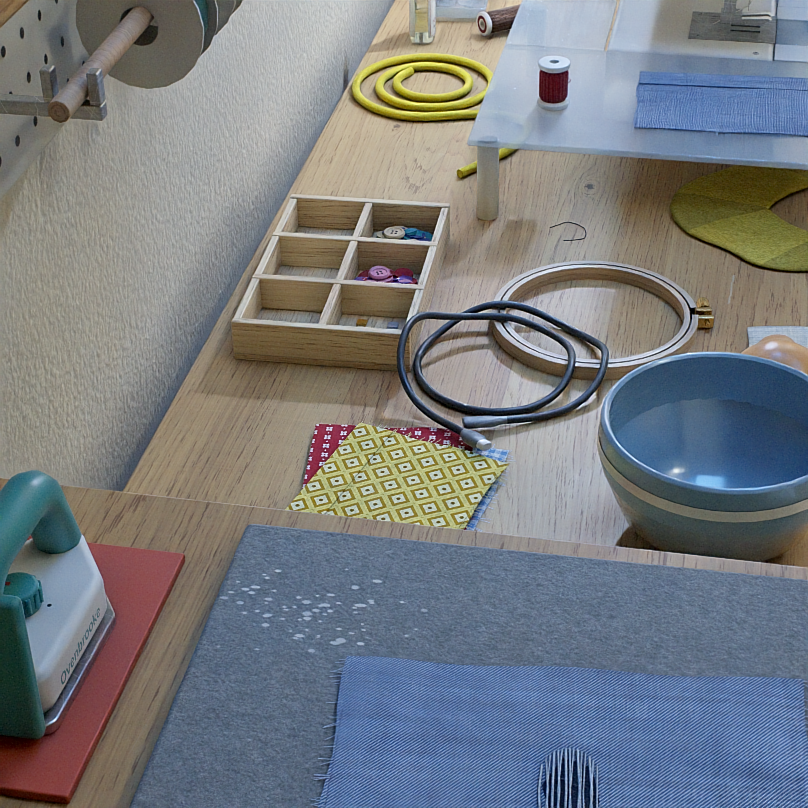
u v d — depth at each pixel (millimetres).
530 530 1074
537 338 1260
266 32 1423
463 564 811
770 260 1340
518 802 683
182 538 850
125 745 734
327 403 1195
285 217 1357
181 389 1213
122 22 897
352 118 1580
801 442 1072
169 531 855
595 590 793
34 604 750
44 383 1023
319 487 1101
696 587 794
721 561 828
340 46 1688
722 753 704
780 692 733
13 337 971
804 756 703
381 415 1182
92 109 838
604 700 731
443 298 1310
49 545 780
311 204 1385
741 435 1099
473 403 1192
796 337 1247
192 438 1163
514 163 1497
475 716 724
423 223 1378
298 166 1571
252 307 1263
